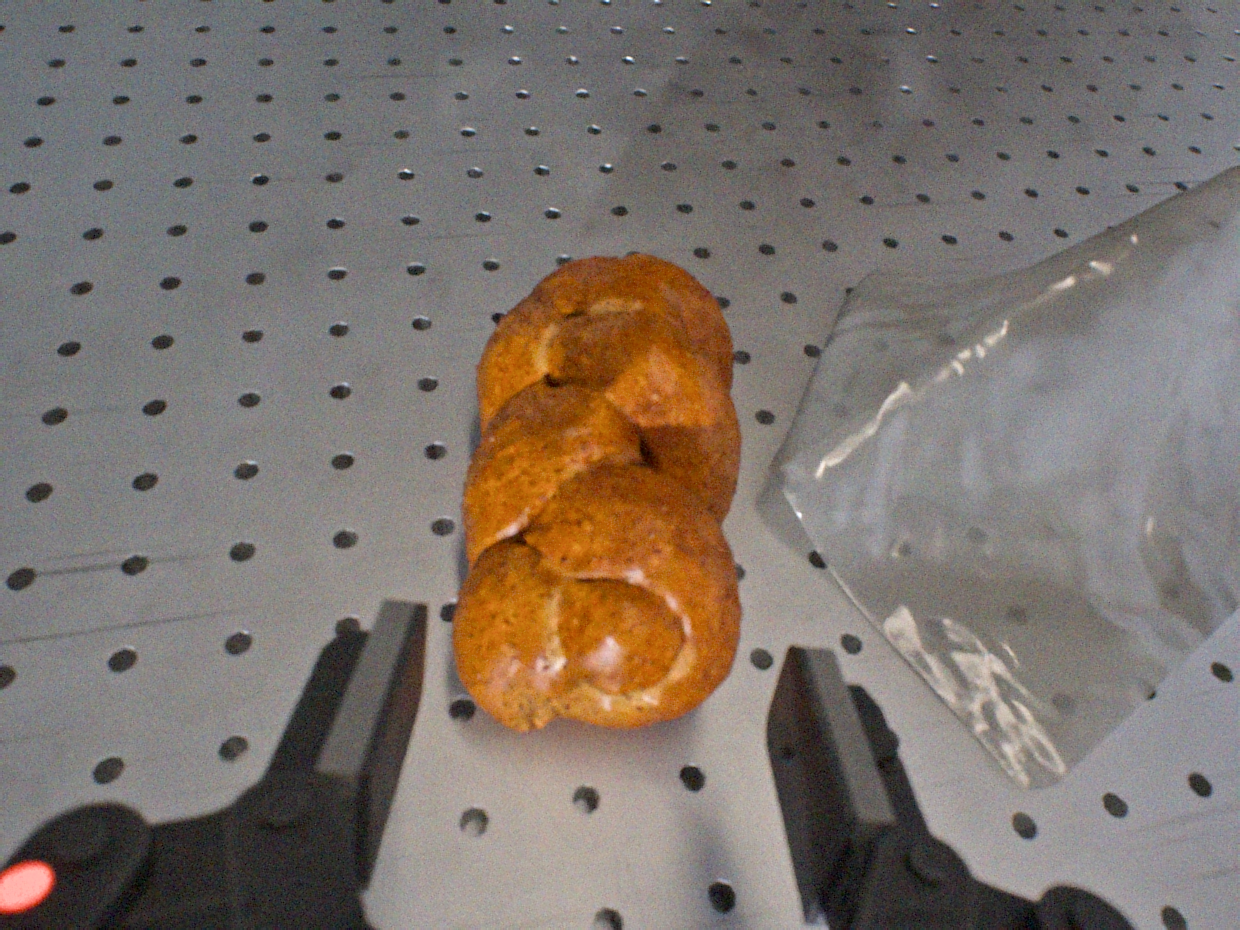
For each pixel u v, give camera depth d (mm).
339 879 89
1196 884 195
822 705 127
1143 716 219
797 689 134
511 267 288
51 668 193
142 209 283
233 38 347
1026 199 348
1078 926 97
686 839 188
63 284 260
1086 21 451
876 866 101
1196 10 475
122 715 189
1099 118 393
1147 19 461
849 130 362
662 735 201
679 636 170
